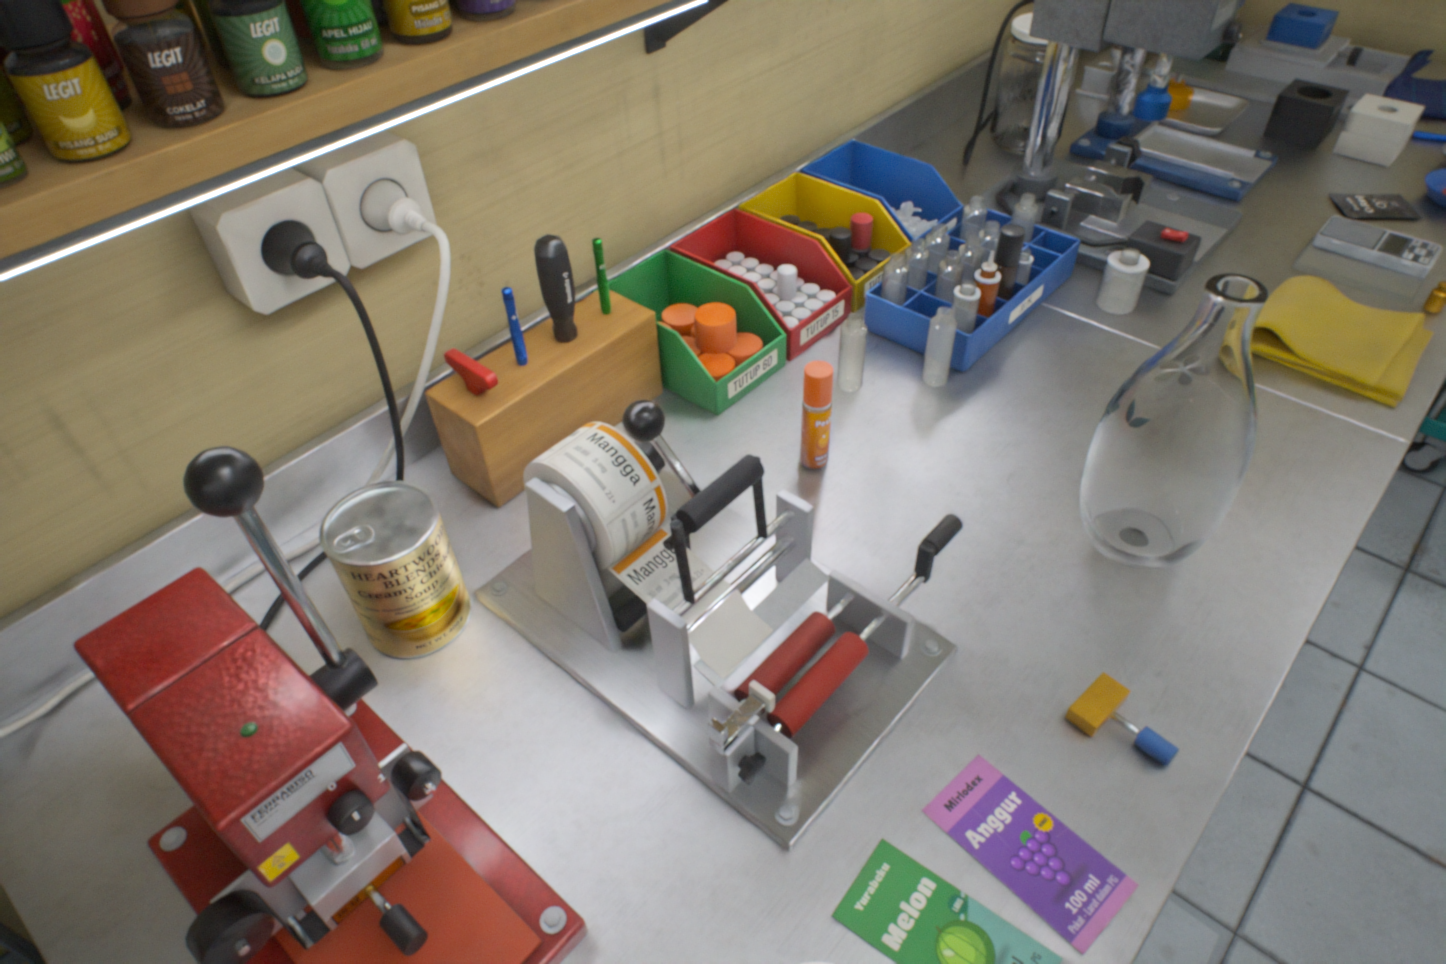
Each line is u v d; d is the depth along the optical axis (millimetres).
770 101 1040
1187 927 1354
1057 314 998
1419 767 1521
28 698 680
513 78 773
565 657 686
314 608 457
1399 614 1741
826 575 679
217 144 434
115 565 685
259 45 439
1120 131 1255
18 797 630
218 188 449
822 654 681
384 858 512
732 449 859
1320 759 1536
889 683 661
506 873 562
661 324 876
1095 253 1054
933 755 631
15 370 592
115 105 411
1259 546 755
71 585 672
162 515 712
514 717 662
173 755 423
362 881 506
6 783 638
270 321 707
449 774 632
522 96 788
